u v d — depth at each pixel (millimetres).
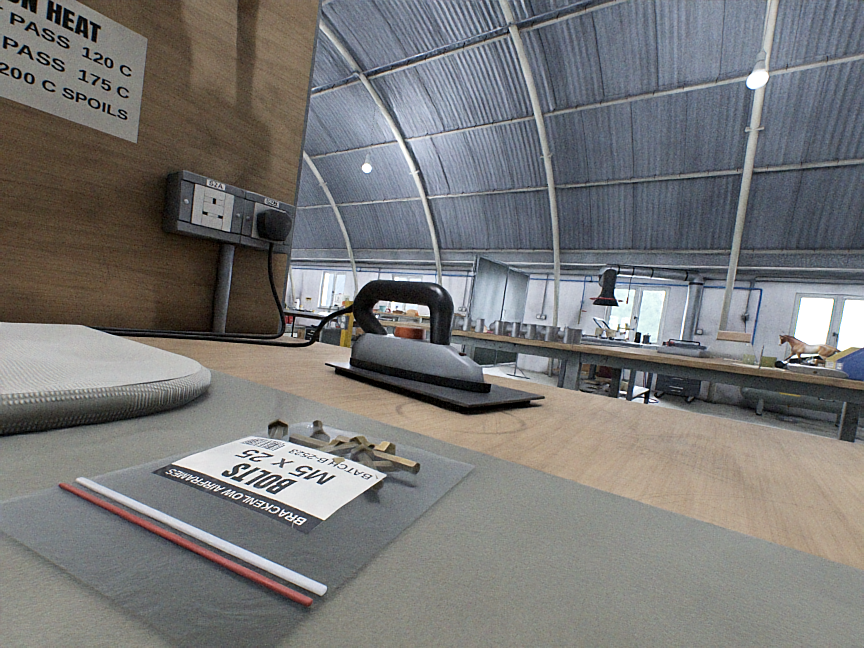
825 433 4763
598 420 320
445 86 6215
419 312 9598
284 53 712
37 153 487
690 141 5404
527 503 147
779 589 110
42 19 475
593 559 115
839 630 96
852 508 188
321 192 9519
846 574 122
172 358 269
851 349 1596
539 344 1798
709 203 5740
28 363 215
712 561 121
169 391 204
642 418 347
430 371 355
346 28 5851
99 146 531
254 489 121
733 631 92
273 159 722
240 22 648
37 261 500
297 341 681
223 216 620
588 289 7514
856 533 161
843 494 206
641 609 96
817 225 5266
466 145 6928
